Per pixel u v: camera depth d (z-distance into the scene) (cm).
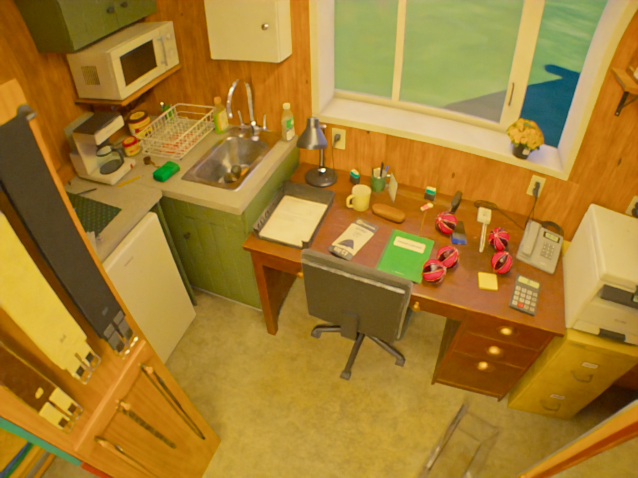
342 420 191.1
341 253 164.5
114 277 155.7
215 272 215.2
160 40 170.4
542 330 139.4
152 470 123.8
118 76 156.7
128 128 218.4
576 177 158.7
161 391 112.5
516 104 169.2
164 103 221.1
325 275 148.8
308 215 183.1
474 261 163.5
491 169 176.3
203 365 212.9
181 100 215.3
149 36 165.1
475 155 174.9
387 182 201.2
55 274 67.9
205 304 242.2
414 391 200.8
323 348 220.7
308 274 153.0
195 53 189.1
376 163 199.7
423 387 202.1
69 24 128.7
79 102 174.2
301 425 189.5
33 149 53.8
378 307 150.8
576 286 140.2
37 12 127.6
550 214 178.2
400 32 167.6
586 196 162.4
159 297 191.2
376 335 168.3
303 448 180.9
